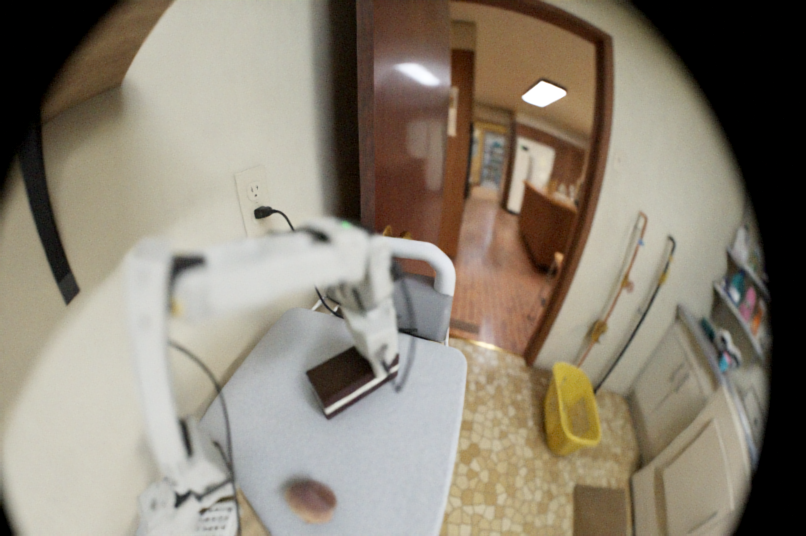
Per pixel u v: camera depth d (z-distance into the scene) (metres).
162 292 0.079
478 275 2.340
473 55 1.026
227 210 0.287
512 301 2.028
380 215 0.469
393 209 0.525
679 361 0.568
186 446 0.131
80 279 0.097
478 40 1.055
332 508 0.206
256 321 0.422
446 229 2.246
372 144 0.355
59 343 0.077
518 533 0.781
